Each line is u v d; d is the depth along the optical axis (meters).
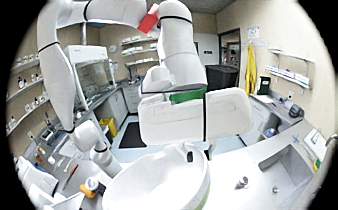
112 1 0.089
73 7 0.070
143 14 0.142
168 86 0.135
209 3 1.344
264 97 1.088
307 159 0.202
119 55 2.393
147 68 2.683
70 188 0.269
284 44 0.577
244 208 0.212
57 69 0.117
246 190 0.281
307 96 0.445
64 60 0.129
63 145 0.641
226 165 0.426
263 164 0.427
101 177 0.391
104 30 1.908
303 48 0.302
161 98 0.181
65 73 0.142
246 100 0.123
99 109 1.853
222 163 0.442
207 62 2.580
